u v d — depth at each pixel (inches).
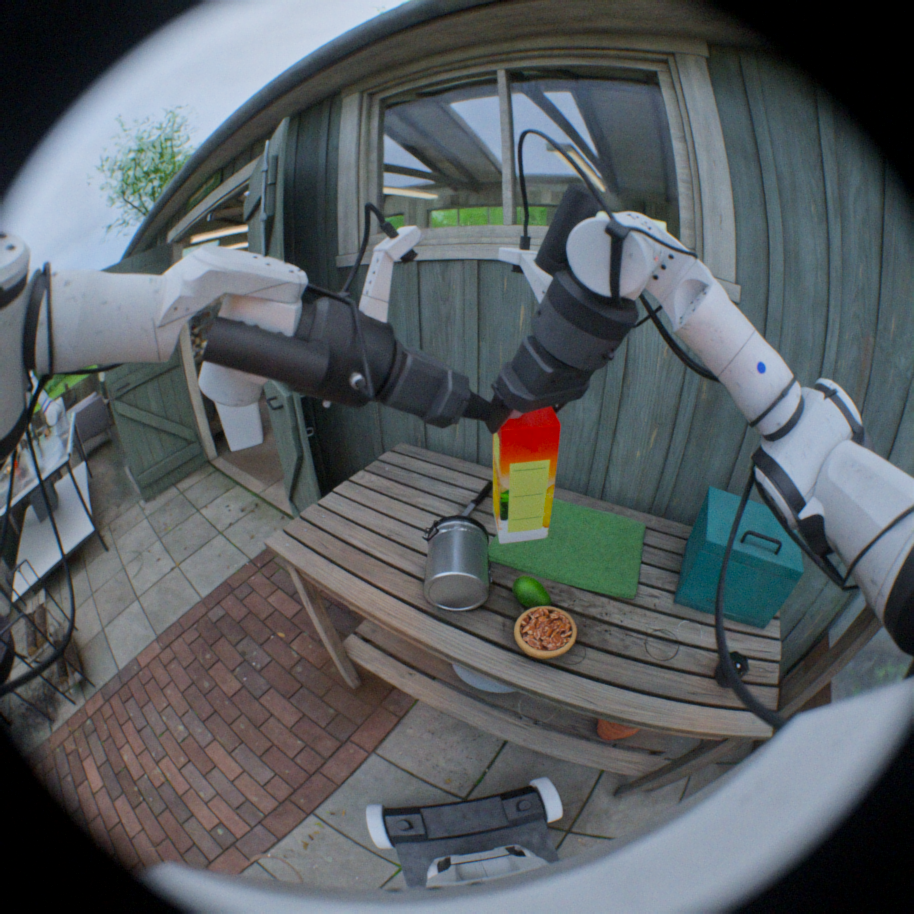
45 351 3.47
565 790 33.66
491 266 35.73
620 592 28.72
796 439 8.32
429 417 13.63
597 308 11.16
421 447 52.35
